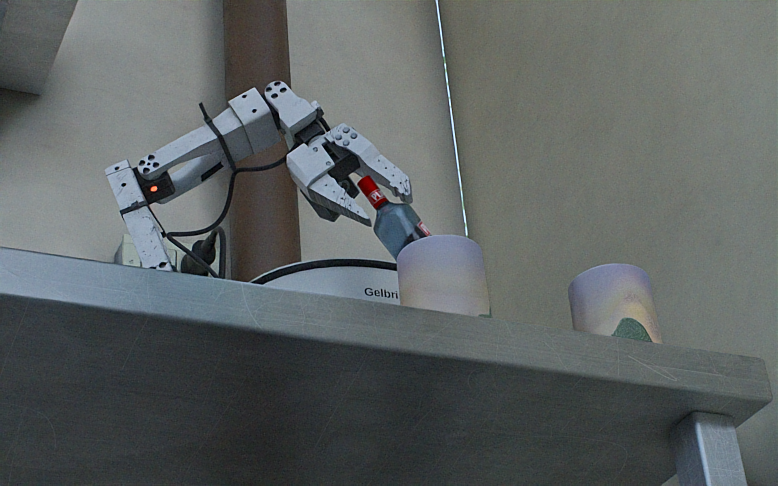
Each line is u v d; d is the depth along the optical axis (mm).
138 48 1952
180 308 1072
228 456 1257
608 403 1233
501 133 1960
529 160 1878
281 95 1438
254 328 1089
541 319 1789
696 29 1579
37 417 1171
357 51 2105
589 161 1742
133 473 1269
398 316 1145
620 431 1279
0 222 1738
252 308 1096
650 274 1589
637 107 1664
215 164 1452
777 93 1435
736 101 1495
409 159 2039
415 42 2160
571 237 1753
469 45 2092
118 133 1870
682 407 1251
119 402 1162
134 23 1972
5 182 1769
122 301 1056
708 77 1546
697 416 1253
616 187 1679
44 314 1045
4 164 1781
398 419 1225
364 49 2112
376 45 2126
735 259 1457
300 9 2103
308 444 1250
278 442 1242
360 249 1926
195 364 1122
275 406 1189
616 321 1279
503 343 1172
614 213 1674
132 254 1732
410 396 1193
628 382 1205
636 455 1323
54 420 1178
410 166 2033
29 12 1726
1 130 1804
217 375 1139
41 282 1039
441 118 2102
